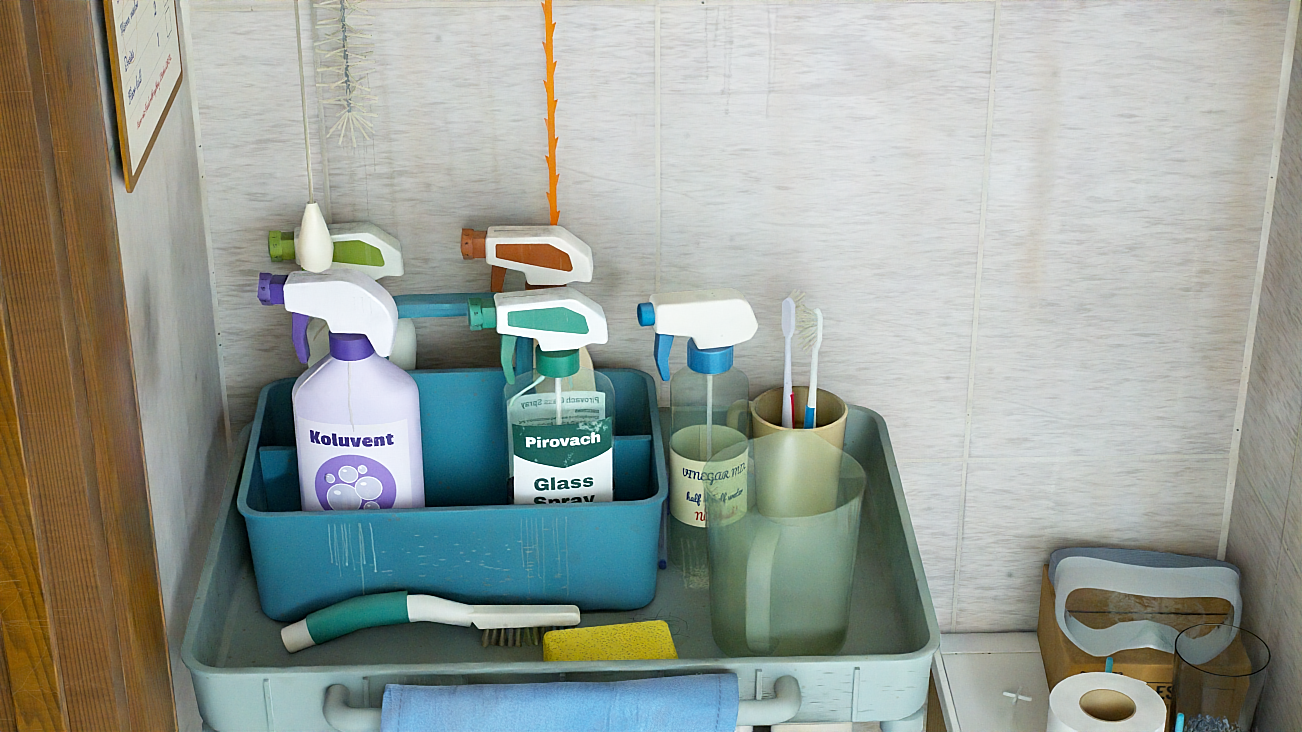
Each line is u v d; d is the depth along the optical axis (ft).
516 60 5.911
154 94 5.220
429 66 5.910
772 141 6.040
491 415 5.826
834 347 6.332
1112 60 5.964
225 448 6.372
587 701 5.063
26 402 4.524
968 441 6.490
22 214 4.336
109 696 4.859
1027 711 6.416
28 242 4.363
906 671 5.271
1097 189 6.134
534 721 5.063
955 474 6.535
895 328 6.311
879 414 6.307
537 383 5.549
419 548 5.600
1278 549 6.152
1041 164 6.095
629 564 5.662
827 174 6.089
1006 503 6.586
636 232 6.150
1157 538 6.659
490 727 5.059
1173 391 6.433
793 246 6.184
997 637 6.750
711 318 5.606
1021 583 6.716
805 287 6.243
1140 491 6.582
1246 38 5.948
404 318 5.905
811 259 6.204
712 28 5.889
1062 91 6.000
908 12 5.885
